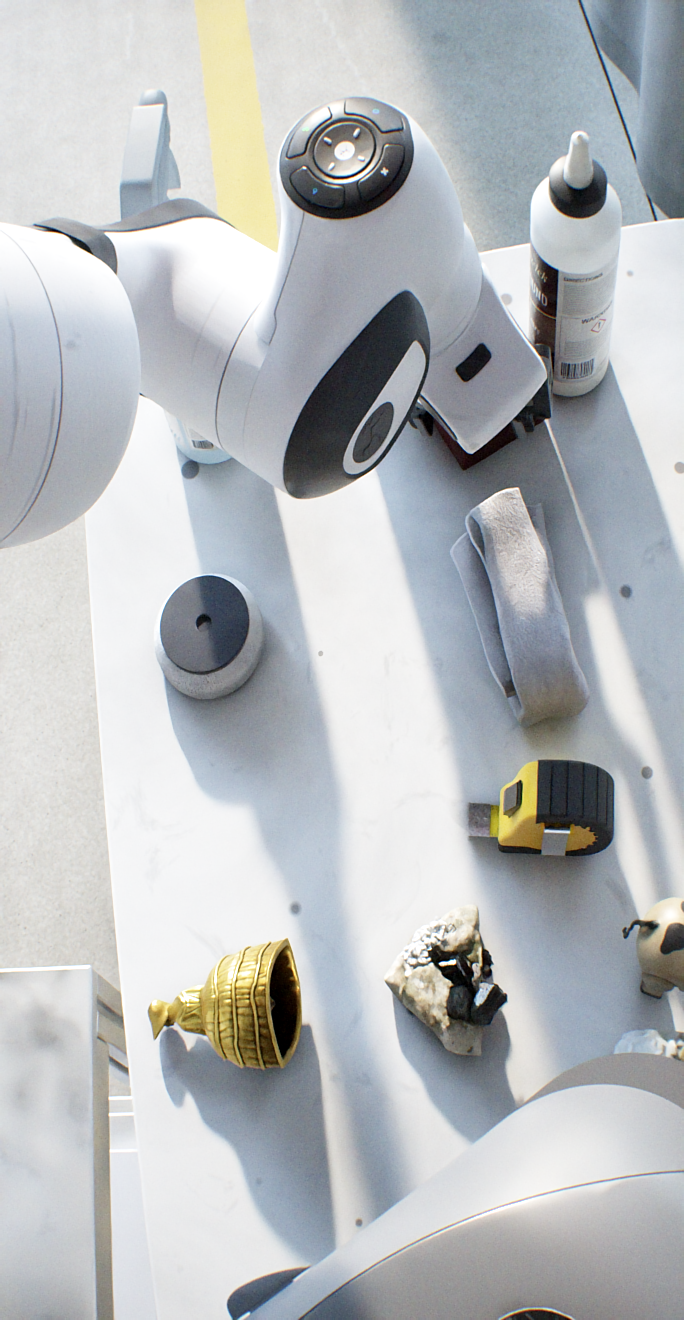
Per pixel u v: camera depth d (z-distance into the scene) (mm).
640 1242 487
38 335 439
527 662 874
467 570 916
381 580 949
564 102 2026
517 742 897
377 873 878
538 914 856
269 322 649
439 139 2025
